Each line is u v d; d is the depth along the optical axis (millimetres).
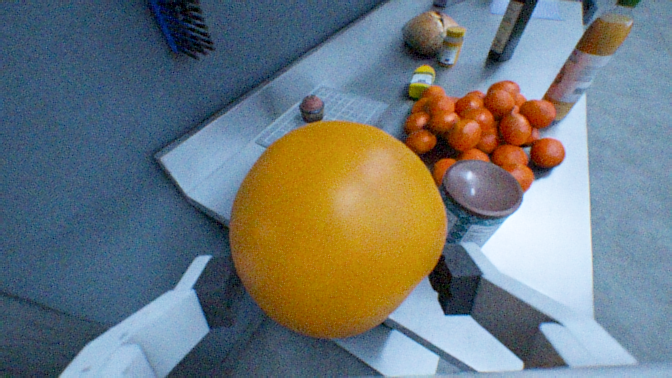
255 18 548
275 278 60
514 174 453
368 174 61
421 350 917
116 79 381
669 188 1588
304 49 723
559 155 495
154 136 459
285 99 672
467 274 76
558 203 473
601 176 1669
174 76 450
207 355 890
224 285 78
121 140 417
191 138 480
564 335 57
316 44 762
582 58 527
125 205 461
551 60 836
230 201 502
